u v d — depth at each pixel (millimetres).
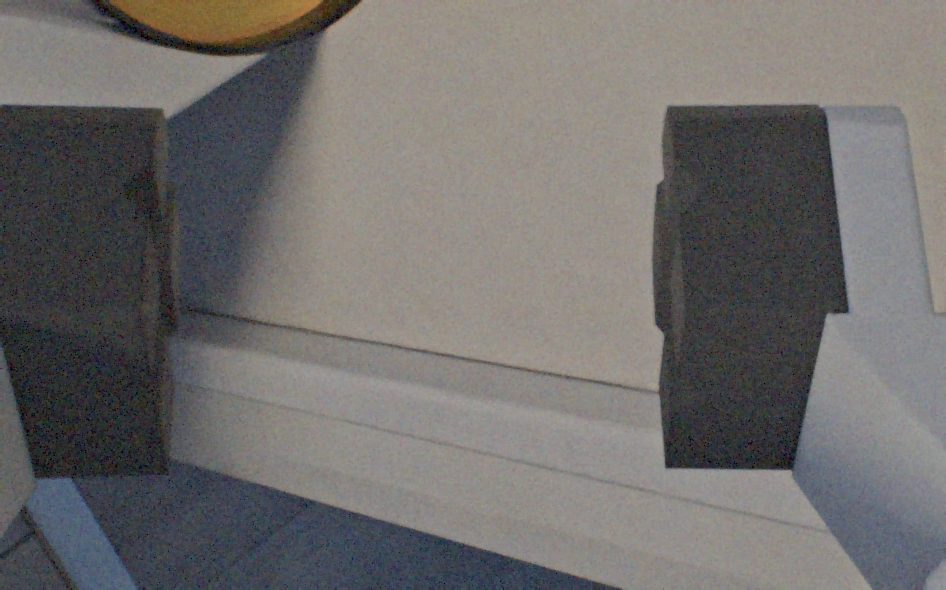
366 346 779
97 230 145
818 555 624
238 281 840
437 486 778
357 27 670
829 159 153
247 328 840
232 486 1488
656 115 587
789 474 598
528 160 644
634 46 576
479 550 1597
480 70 635
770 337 148
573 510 715
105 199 146
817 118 154
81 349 144
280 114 738
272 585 1510
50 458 154
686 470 635
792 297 146
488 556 1601
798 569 636
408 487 796
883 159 153
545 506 727
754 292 146
